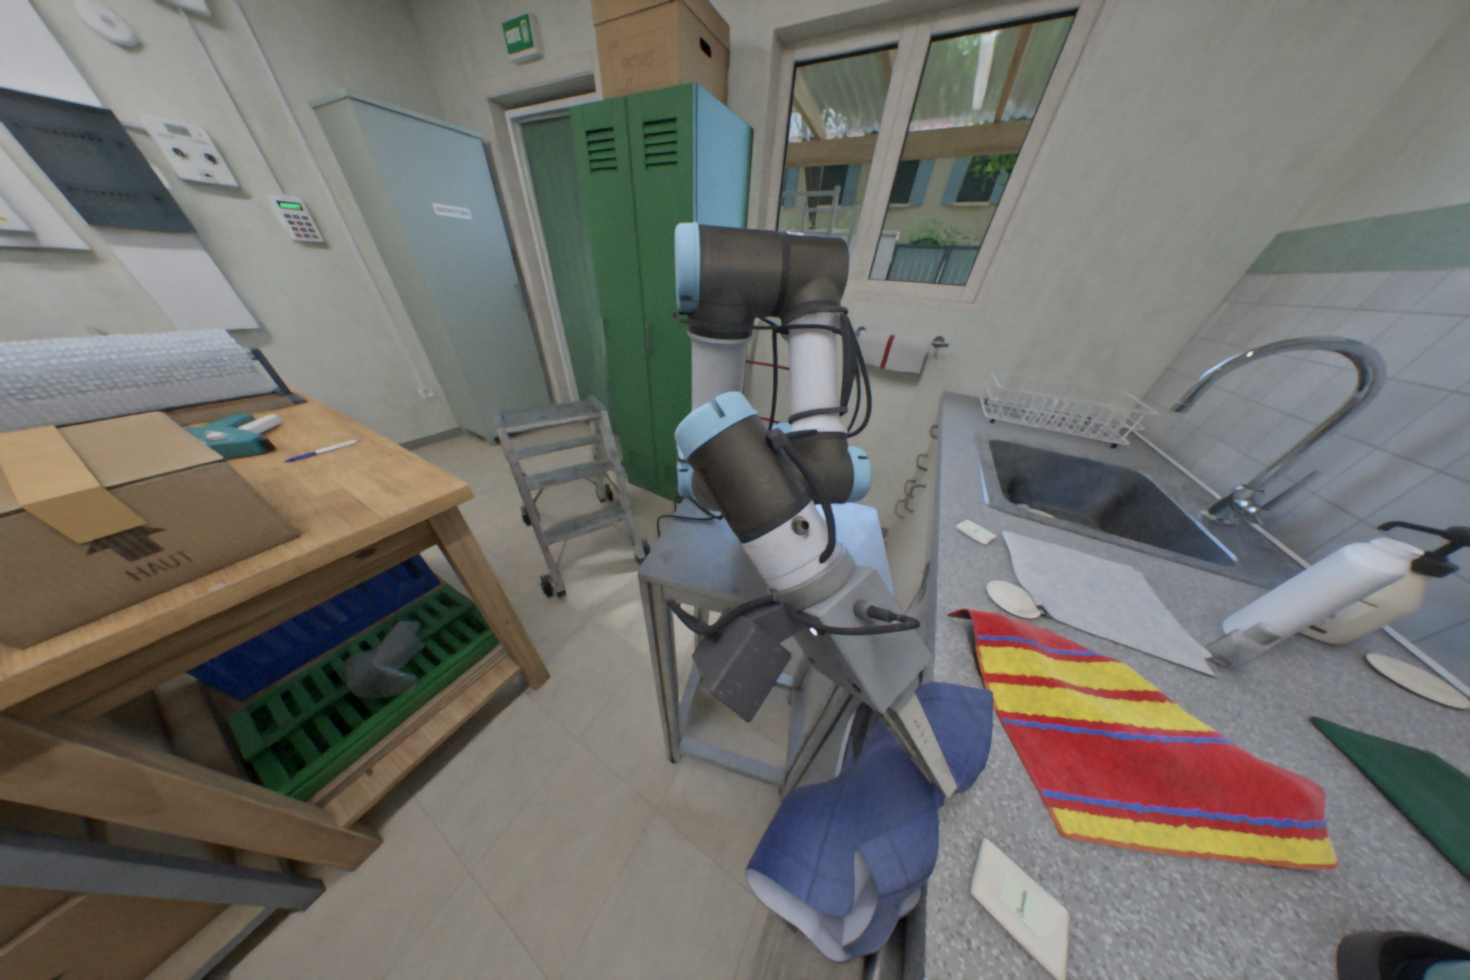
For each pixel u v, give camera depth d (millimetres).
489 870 827
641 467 2132
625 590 1558
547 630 1368
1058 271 1140
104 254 1395
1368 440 582
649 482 2163
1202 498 786
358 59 1765
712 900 808
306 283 1858
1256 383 807
